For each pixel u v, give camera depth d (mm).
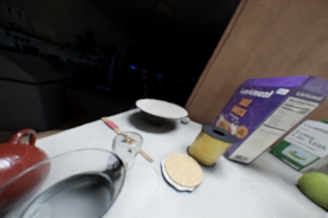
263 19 341
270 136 229
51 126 1027
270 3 325
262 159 318
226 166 248
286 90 197
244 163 271
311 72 343
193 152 242
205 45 3065
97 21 2596
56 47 2193
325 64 327
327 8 293
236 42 383
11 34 1675
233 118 312
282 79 220
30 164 104
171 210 138
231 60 405
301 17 314
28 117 870
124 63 4026
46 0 1803
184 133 359
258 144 241
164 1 1720
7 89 740
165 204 143
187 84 4648
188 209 144
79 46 2464
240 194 185
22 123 886
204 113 508
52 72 931
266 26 344
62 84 1024
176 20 2172
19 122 876
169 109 437
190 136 348
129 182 159
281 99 200
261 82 273
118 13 2480
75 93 2163
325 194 194
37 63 845
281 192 212
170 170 184
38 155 115
